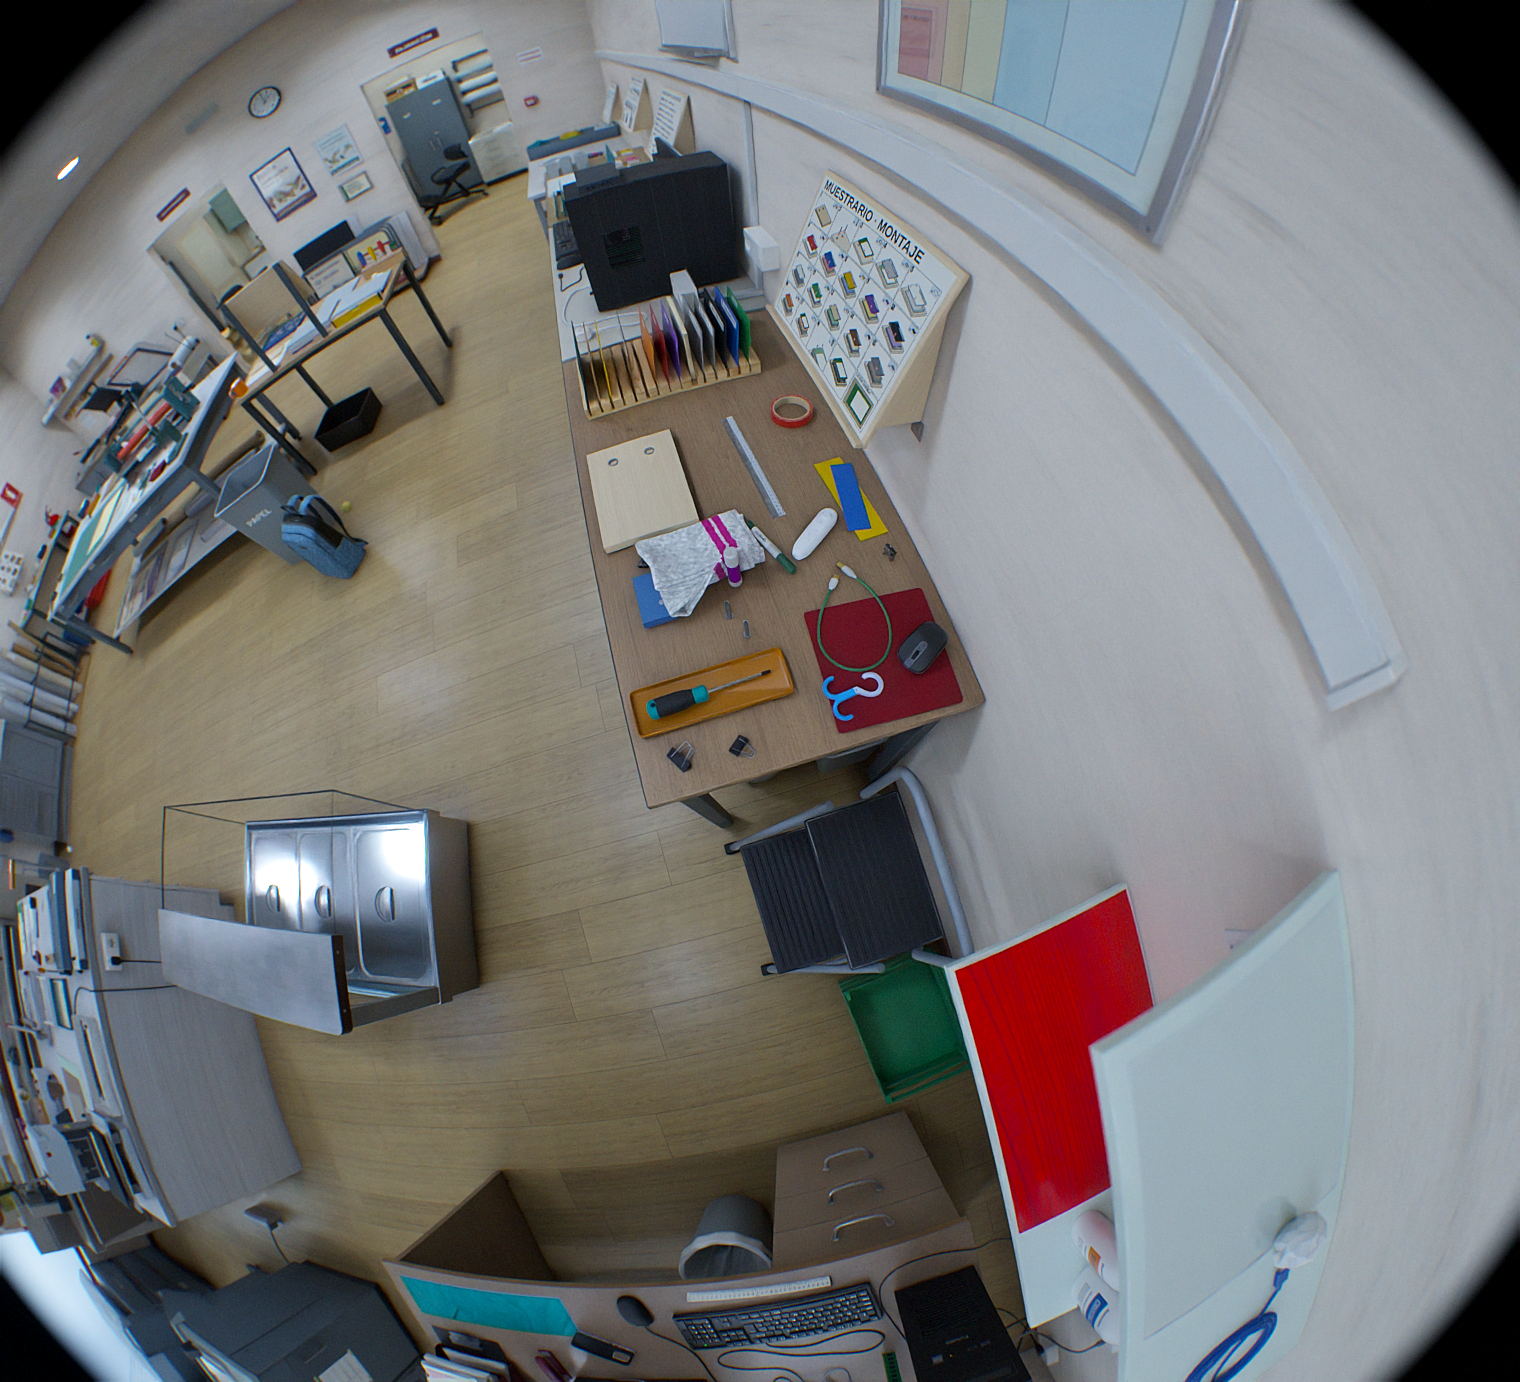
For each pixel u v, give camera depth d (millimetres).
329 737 1927
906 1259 694
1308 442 191
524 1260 1150
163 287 1709
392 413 2538
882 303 601
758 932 1620
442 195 3442
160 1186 554
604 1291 694
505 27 1352
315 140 1533
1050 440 483
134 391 2237
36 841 1602
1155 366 270
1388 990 163
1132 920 542
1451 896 118
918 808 944
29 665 1664
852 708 874
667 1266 1248
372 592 2124
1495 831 85
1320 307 128
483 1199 1193
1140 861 526
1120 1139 208
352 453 2473
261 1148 1178
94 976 780
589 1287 700
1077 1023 512
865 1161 1119
